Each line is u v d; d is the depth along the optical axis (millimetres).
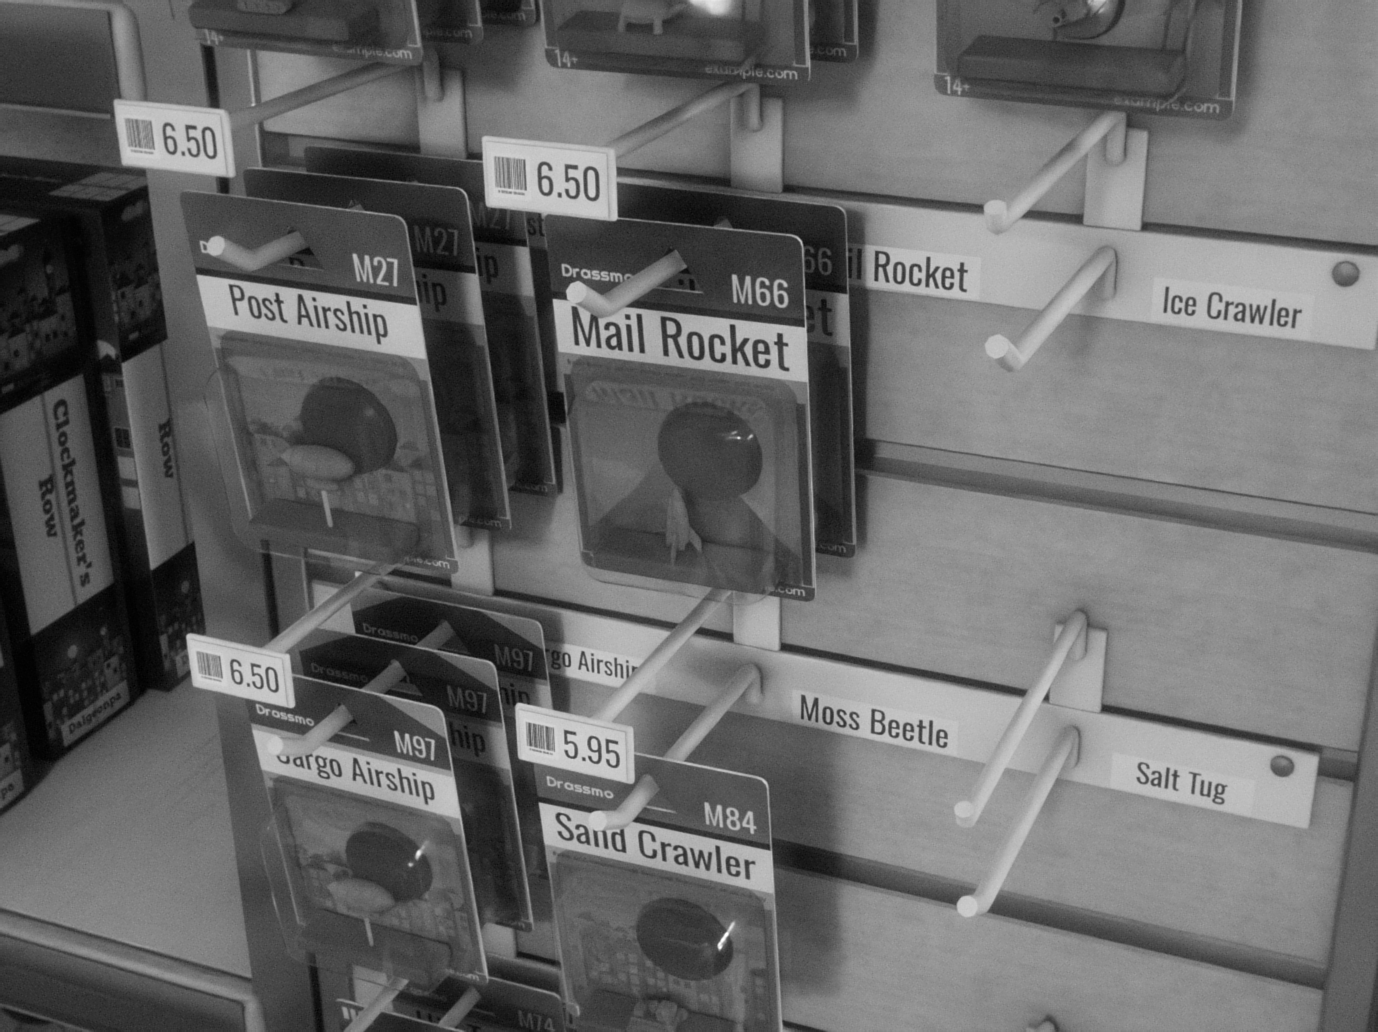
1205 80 472
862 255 584
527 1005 733
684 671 668
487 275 620
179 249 677
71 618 970
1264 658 588
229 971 829
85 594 977
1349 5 508
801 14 501
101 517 979
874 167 575
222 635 741
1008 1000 674
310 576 720
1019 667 621
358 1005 718
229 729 759
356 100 634
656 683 675
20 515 925
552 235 549
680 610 663
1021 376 583
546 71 604
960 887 677
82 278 948
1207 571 584
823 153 579
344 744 630
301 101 547
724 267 535
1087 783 625
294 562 718
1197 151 537
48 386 929
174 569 1025
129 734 1000
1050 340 575
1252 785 602
